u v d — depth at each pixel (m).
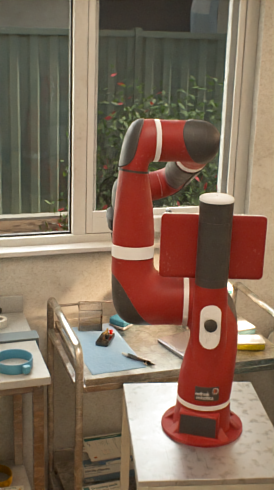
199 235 1.700
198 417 1.776
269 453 1.748
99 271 2.515
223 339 1.753
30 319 2.489
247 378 2.840
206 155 1.763
